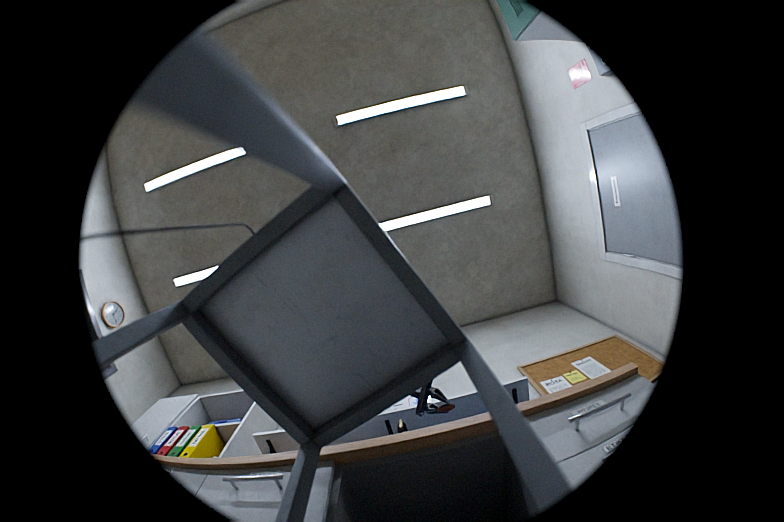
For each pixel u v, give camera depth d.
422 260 2.434
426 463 0.599
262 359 0.585
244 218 2.364
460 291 2.487
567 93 1.629
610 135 1.396
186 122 0.108
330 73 2.147
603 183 1.582
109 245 2.203
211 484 0.573
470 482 0.613
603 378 0.597
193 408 1.700
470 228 2.384
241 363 0.568
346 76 2.153
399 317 0.567
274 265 0.547
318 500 0.505
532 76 1.925
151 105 0.085
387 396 0.561
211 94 0.105
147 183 2.252
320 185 0.378
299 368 0.588
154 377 2.368
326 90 2.173
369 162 2.283
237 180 2.304
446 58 2.123
